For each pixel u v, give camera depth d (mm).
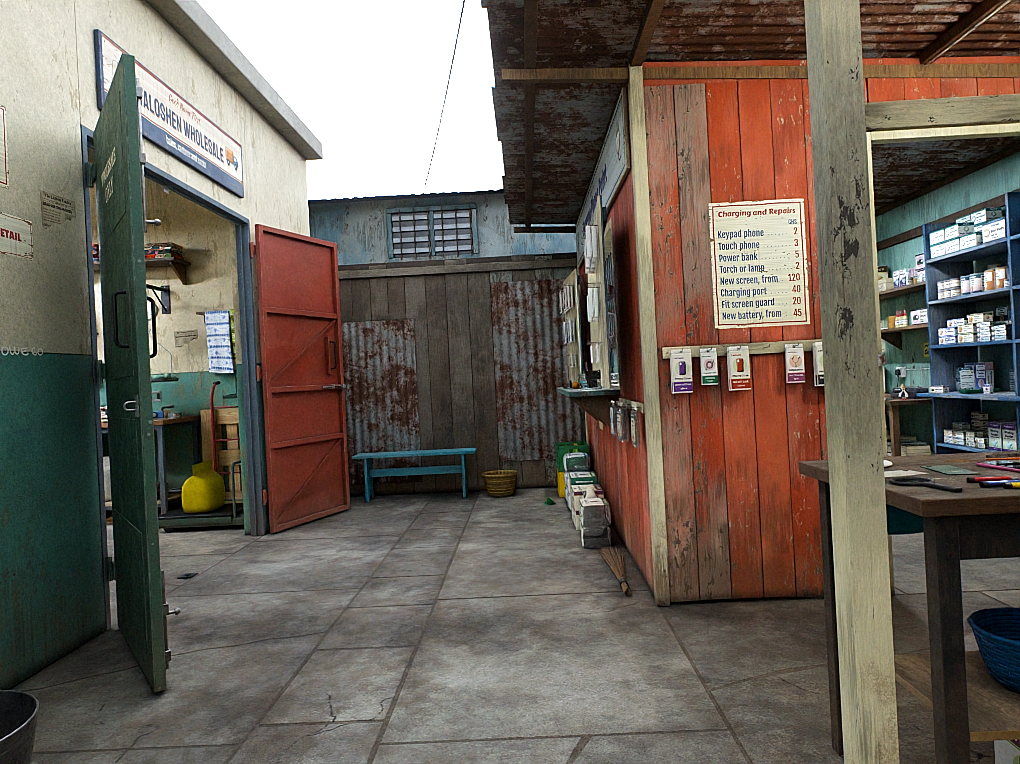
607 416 4114
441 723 2123
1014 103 1262
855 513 1220
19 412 2660
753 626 2781
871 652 1219
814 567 3062
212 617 3234
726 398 3072
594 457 5812
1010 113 1262
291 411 5276
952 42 2852
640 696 2232
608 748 1933
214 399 6343
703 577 3072
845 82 1221
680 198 3076
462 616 3073
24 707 1642
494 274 6484
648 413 3064
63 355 2930
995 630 1615
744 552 3069
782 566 3065
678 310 3074
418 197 7338
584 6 2667
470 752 1950
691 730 2009
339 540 4710
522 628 2889
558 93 3498
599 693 2268
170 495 5979
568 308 5803
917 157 4522
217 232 6344
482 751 1952
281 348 5209
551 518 5073
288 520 5189
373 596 3428
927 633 2621
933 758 1803
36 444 2742
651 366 3064
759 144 3069
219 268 6344
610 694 2257
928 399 4771
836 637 1835
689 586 3072
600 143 4251
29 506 2687
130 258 2448
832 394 1255
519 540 4438
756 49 3026
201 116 4288
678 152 3076
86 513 3028
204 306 6346
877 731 1219
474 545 4367
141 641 2579
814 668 2368
